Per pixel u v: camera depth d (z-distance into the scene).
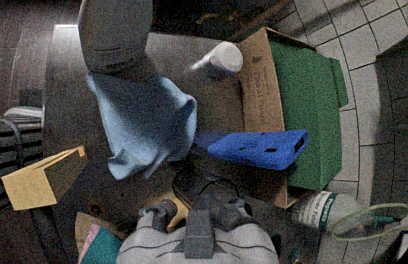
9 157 0.282
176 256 0.060
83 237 0.167
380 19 0.228
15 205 0.057
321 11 0.387
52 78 0.214
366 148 0.263
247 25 0.569
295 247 0.335
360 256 0.155
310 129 0.218
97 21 0.135
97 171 0.214
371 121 0.261
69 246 0.151
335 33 0.355
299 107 0.241
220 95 0.337
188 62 0.324
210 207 0.141
